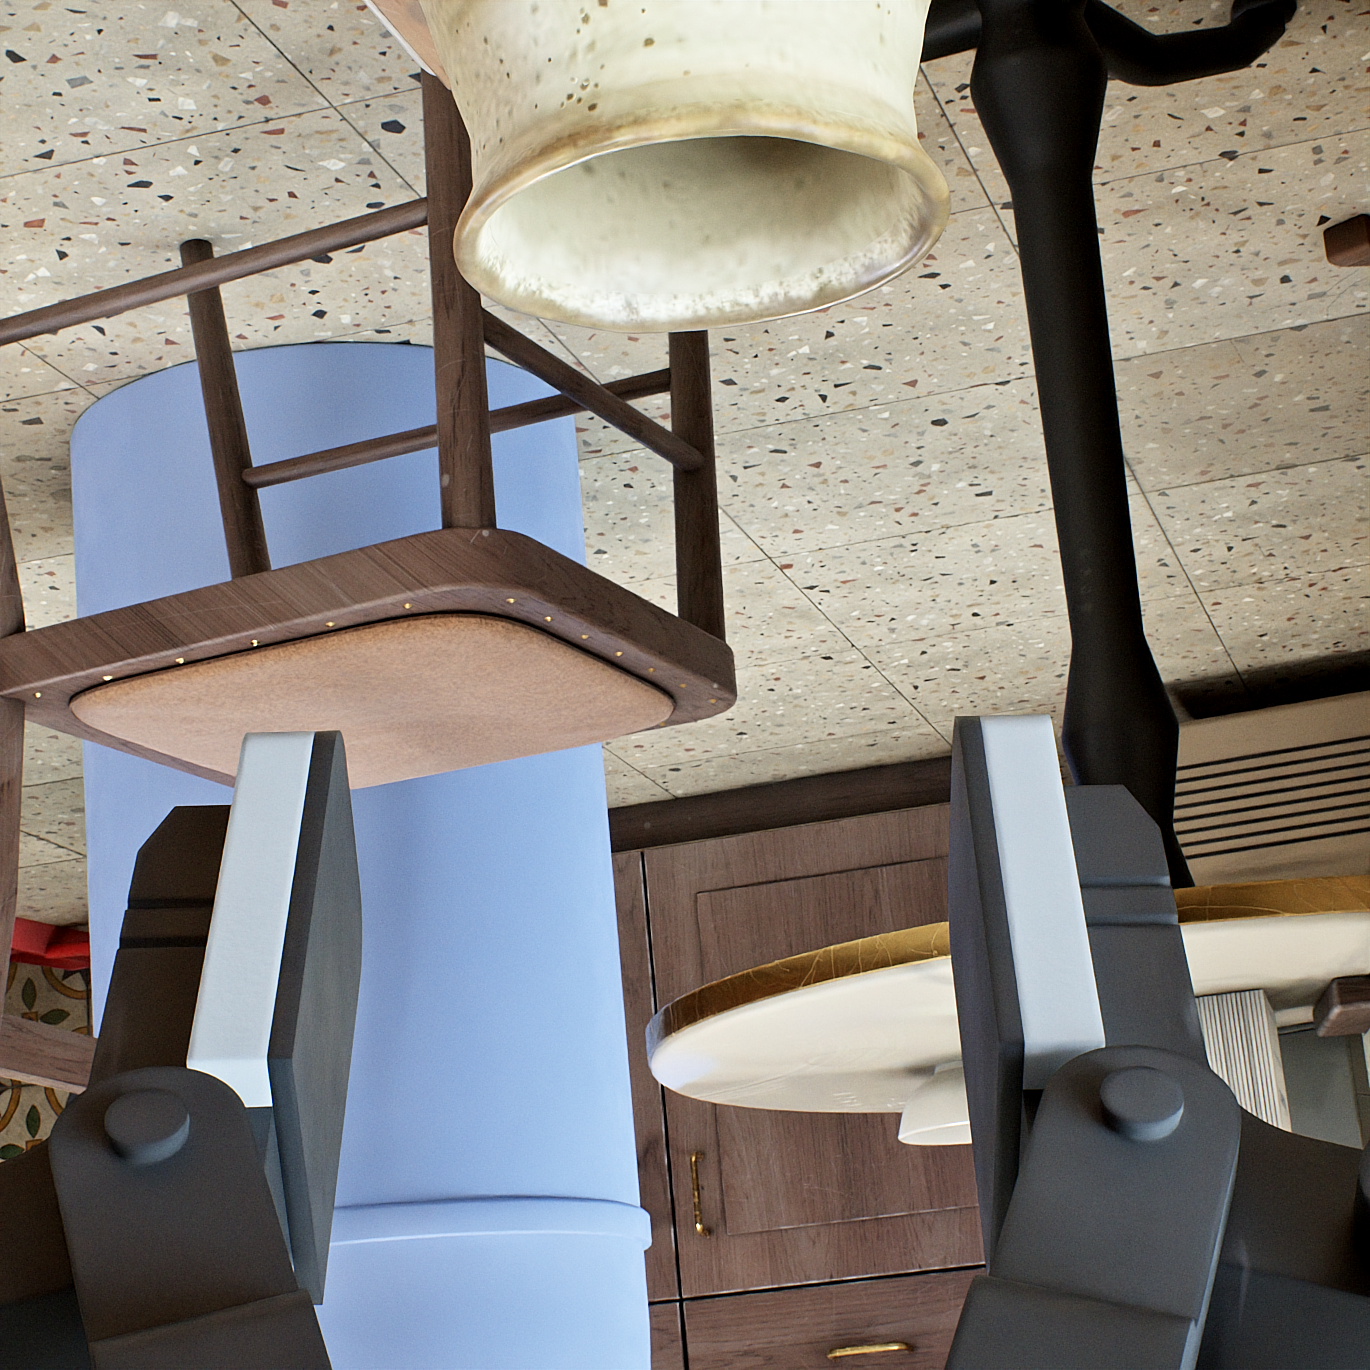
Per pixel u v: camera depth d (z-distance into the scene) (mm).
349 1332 2493
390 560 1921
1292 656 3986
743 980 1722
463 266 389
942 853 4240
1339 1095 1886
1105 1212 187
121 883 2675
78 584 2816
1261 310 2835
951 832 237
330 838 223
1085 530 1949
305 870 216
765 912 4287
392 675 2019
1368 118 2466
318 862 217
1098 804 226
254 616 1959
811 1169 4190
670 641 2111
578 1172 2613
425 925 2589
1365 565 3630
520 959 2624
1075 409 1967
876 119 371
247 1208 189
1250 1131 199
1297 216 2638
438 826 2617
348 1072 231
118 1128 193
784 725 4094
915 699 4026
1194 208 2602
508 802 2658
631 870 4359
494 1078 2579
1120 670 1918
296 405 2692
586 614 1995
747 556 3391
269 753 227
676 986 4303
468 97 386
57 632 2025
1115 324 2835
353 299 2627
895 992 1679
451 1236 2526
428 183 1973
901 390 2947
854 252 405
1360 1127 1877
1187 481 3280
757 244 413
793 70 367
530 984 2624
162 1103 194
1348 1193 195
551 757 2711
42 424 2840
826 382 2909
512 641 1983
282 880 215
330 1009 221
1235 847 3939
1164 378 2979
